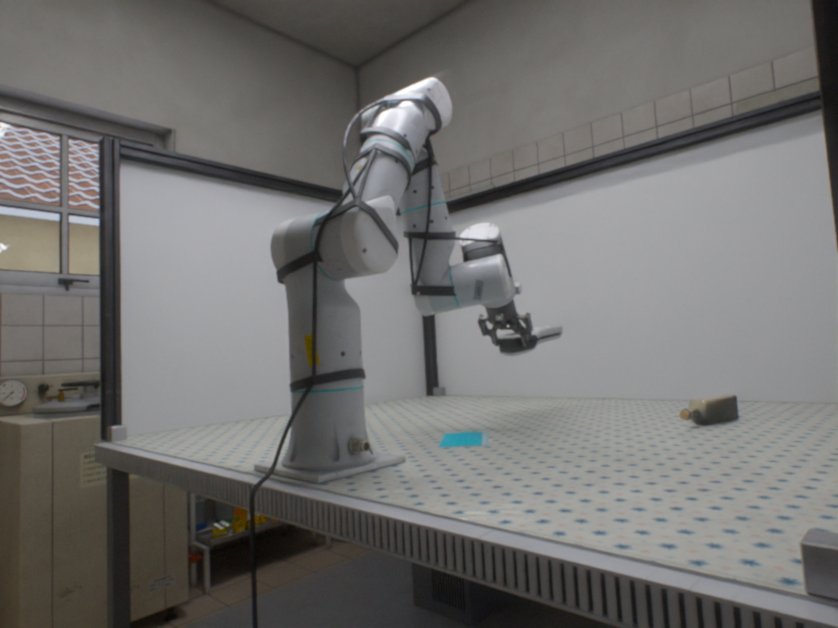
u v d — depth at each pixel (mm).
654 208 1738
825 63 383
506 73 3003
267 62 3333
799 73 2077
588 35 2678
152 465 1119
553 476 774
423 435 1223
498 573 527
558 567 484
